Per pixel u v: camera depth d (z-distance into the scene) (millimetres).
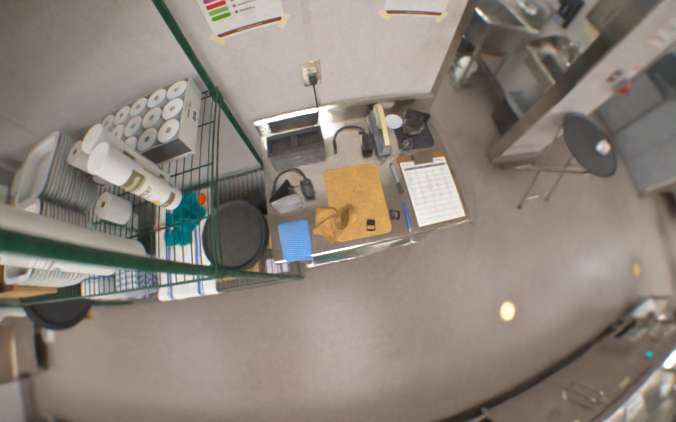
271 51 612
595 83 841
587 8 802
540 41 1171
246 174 1224
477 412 1386
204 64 578
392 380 1494
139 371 1473
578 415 768
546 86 1231
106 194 456
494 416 1151
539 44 1201
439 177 907
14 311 612
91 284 826
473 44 2181
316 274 1703
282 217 878
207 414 1407
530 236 1741
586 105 1073
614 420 589
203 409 1418
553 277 1640
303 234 846
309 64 694
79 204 469
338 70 750
